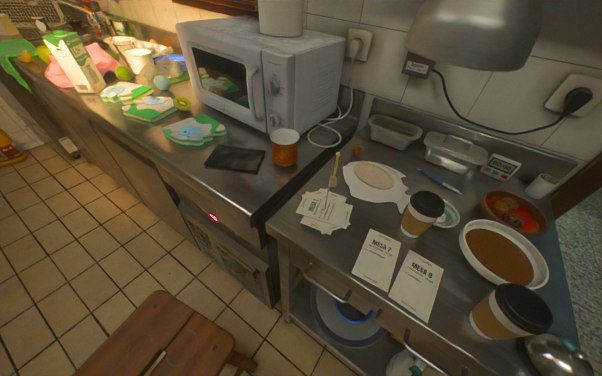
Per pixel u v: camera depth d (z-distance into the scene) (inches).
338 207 20.83
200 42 26.49
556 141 23.81
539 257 16.80
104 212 58.18
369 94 32.23
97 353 23.02
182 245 53.16
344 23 28.88
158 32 50.44
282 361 38.98
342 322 36.39
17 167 67.34
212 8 38.32
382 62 28.93
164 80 35.75
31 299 42.97
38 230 53.22
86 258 49.30
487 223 19.03
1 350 37.31
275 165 25.51
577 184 24.37
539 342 13.39
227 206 21.66
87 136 46.28
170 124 30.04
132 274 47.58
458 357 14.50
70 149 68.59
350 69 30.30
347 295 19.69
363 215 21.18
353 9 27.45
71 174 66.90
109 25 52.95
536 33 11.27
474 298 16.35
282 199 24.50
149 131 28.51
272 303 39.16
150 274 47.91
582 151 23.12
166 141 27.26
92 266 48.16
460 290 16.70
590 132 22.05
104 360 22.67
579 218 69.27
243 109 29.11
